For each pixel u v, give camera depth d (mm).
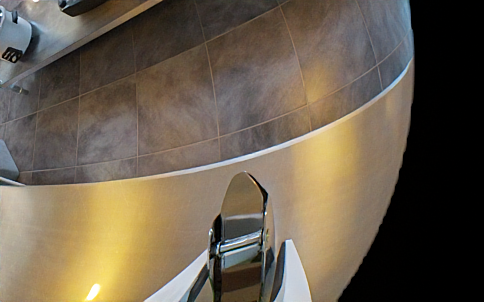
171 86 993
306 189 54
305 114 484
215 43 865
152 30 1158
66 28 1362
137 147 1037
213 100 815
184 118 898
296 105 523
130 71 1203
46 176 1437
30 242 181
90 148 1253
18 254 185
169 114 962
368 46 263
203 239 87
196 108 867
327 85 425
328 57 434
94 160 1205
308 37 518
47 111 1628
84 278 130
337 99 378
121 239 124
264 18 692
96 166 1182
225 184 90
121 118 1161
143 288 98
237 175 68
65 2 1230
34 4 1733
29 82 1899
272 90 618
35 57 1520
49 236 168
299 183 58
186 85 934
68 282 137
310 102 476
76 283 132
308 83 496
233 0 824
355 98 305
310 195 51
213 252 59
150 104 1055
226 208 65
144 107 1076
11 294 171
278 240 55
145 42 1175
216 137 760
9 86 1801
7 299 171
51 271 152
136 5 1007
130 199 131
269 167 74
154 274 98
